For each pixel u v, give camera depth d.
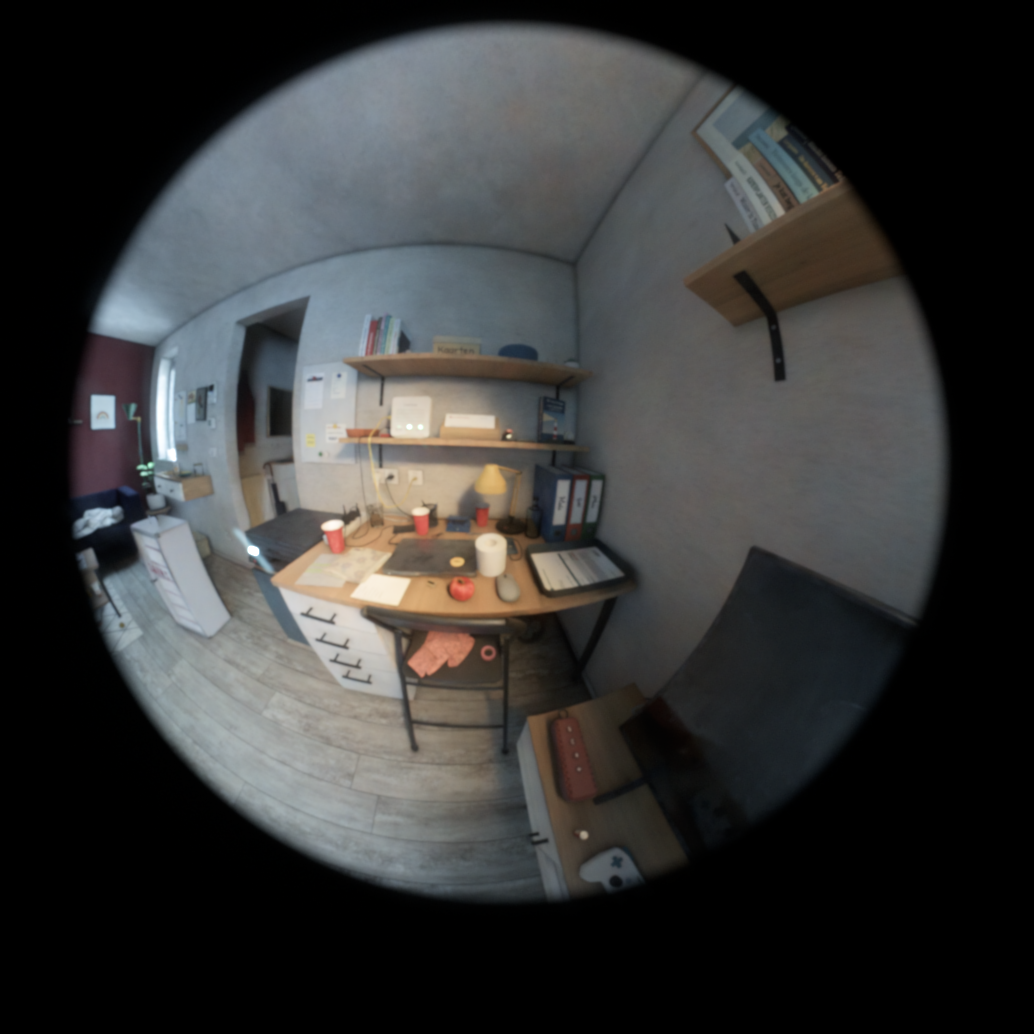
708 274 0.141
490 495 0.987
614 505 0.663
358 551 0.541
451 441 0.698
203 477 0.547
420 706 0.444
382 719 0.344
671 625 0.328
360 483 0.870
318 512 0.747
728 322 0.222
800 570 0.061
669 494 0.424
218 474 0.635
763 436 0.196
